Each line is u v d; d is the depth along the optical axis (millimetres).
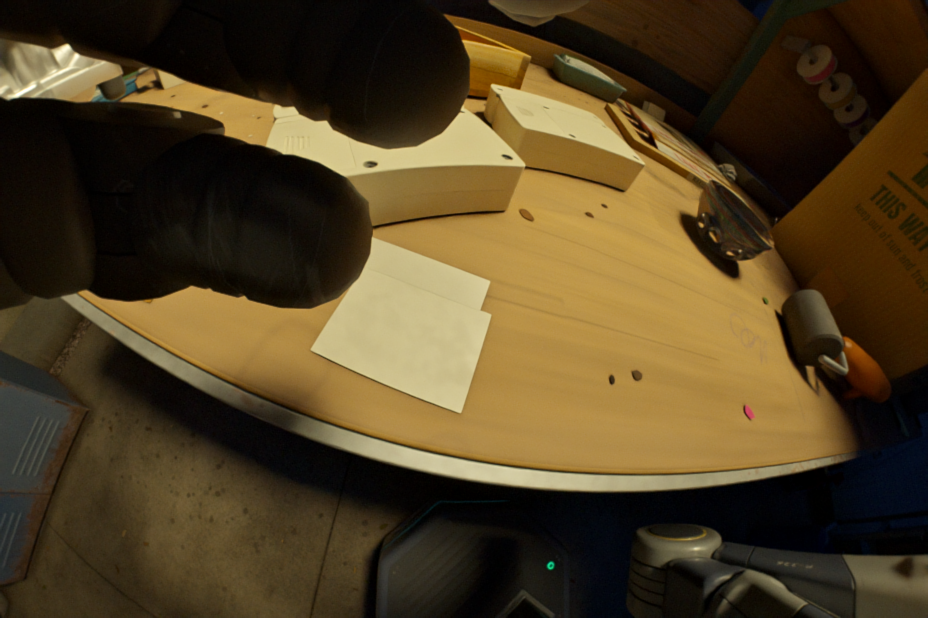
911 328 82
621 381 89
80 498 326
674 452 76
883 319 112
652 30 401
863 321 134
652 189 202
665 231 163
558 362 88
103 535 311
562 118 165
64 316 531
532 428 74
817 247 196
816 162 412
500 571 474
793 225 231
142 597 271
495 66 198
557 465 69
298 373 67
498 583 456
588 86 403
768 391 104
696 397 91
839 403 120
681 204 206
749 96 387
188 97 155
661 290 124
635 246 139
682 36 385
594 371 89
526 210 129
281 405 64
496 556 495
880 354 111
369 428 65
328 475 705
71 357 533
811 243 205
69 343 553
